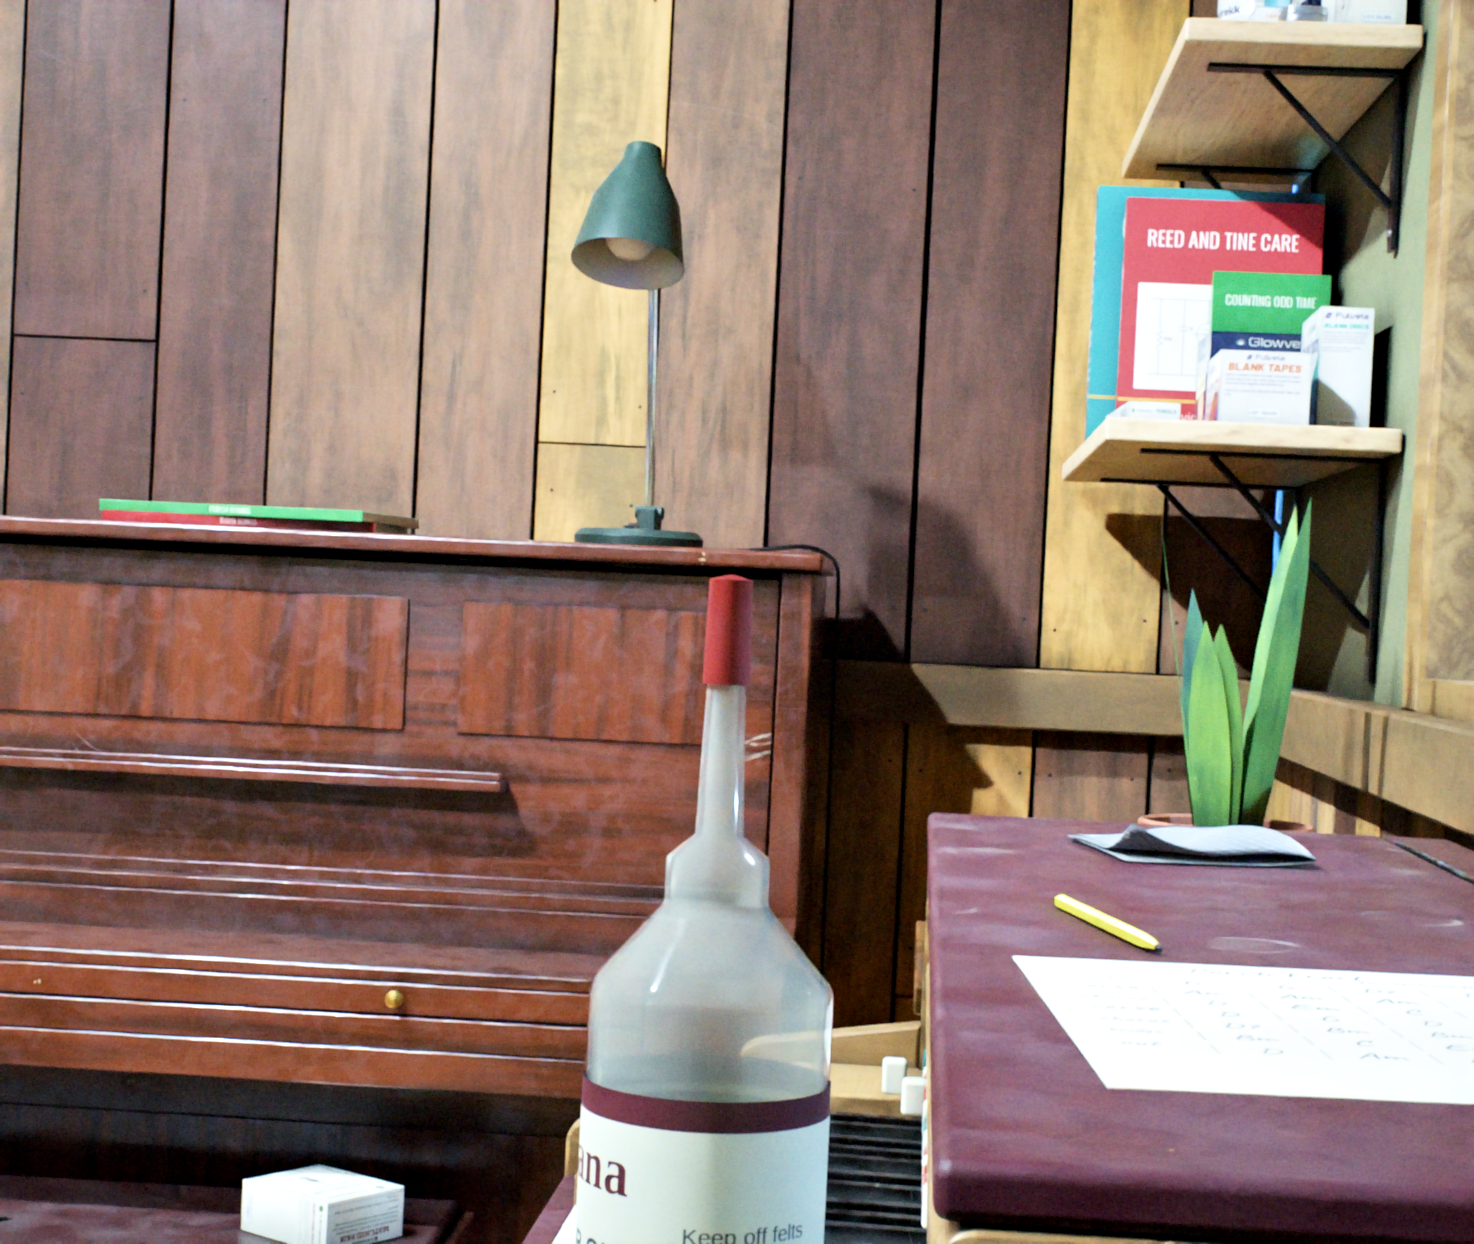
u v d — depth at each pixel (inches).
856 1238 51.97
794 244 122.39
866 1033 68.72
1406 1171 26.01
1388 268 95.32
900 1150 59.59
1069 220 121.48
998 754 121.97
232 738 107.91
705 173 122.57
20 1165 108.53
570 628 106.96
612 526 123.10
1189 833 61.97
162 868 107.38
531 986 97.20
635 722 106.72
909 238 122.04
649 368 111.81
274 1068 97.74
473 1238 107.34
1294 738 100.65
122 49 124.22
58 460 124.77
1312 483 111.65
